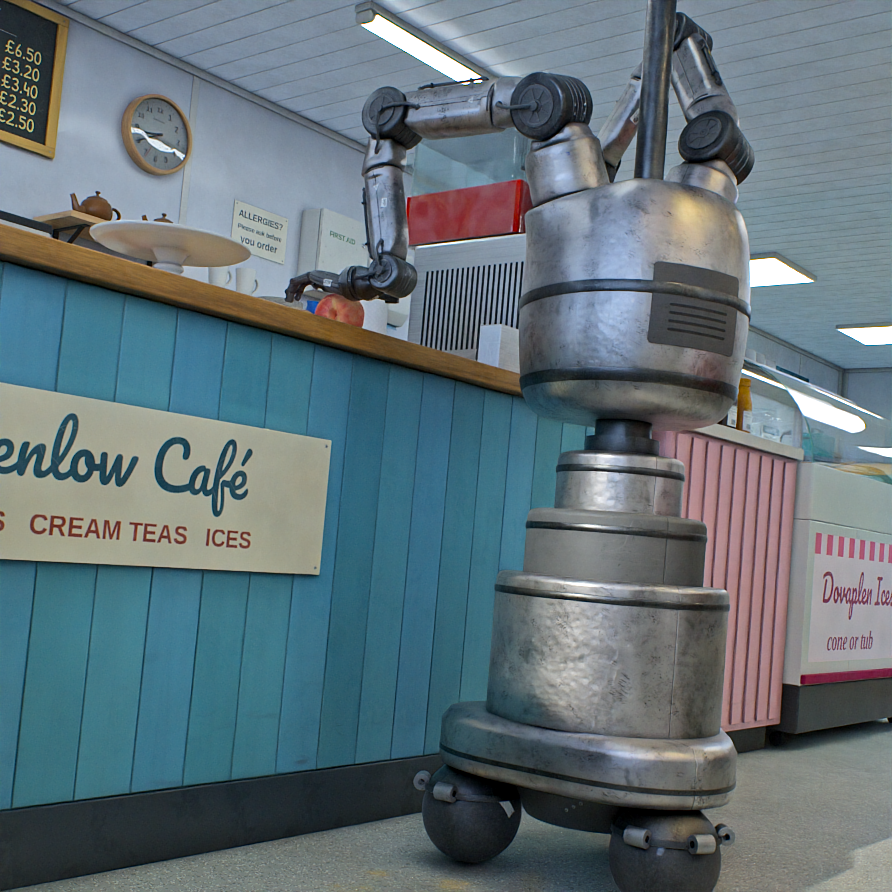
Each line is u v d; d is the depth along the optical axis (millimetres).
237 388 1955
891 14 3773
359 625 2198
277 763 2046
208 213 4768
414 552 2315
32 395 1651
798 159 5153
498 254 2779
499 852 1967
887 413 9871
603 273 1862
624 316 1846
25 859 1667
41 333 1673
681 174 2098
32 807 1679
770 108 4616
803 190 5559
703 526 1951
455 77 4415
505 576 1948
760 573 3440
